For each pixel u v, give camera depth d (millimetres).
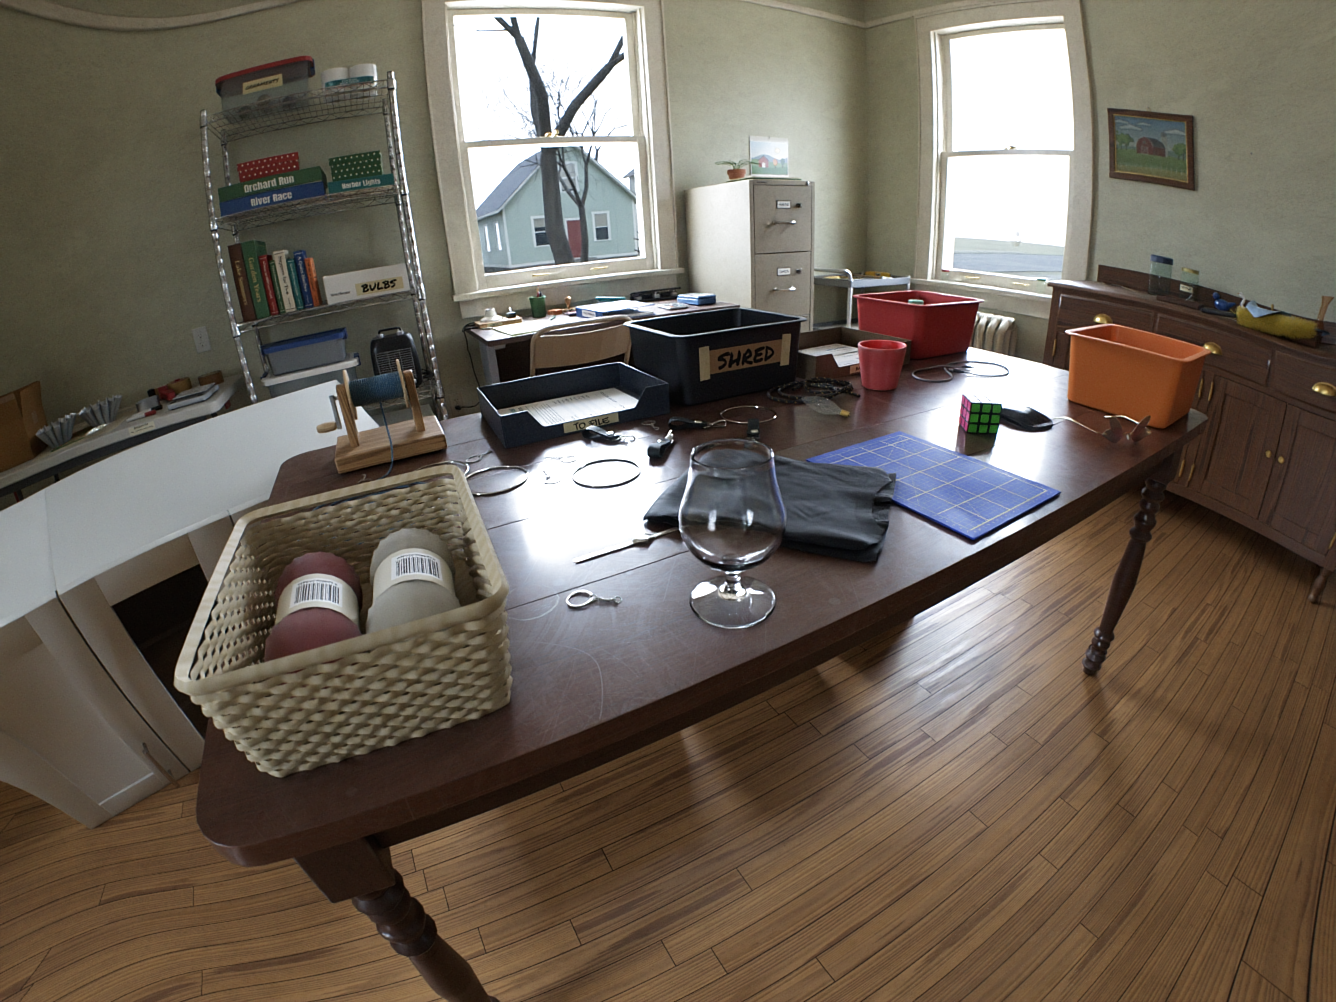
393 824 379
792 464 828
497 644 421
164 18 1443
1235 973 609
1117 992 627
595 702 456
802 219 2608
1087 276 2389
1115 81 1823
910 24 2690
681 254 3066
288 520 571
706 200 2736
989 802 1075
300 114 1976
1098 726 1197
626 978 835
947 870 955
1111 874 850
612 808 1161
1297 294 1448
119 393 2016
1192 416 997
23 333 1631
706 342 1116
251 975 750
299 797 370
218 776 380
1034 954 755
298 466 1016
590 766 542
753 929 904
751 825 1102
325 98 1772
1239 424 1589
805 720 1346
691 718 585
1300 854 735
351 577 530
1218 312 1551
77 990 669
